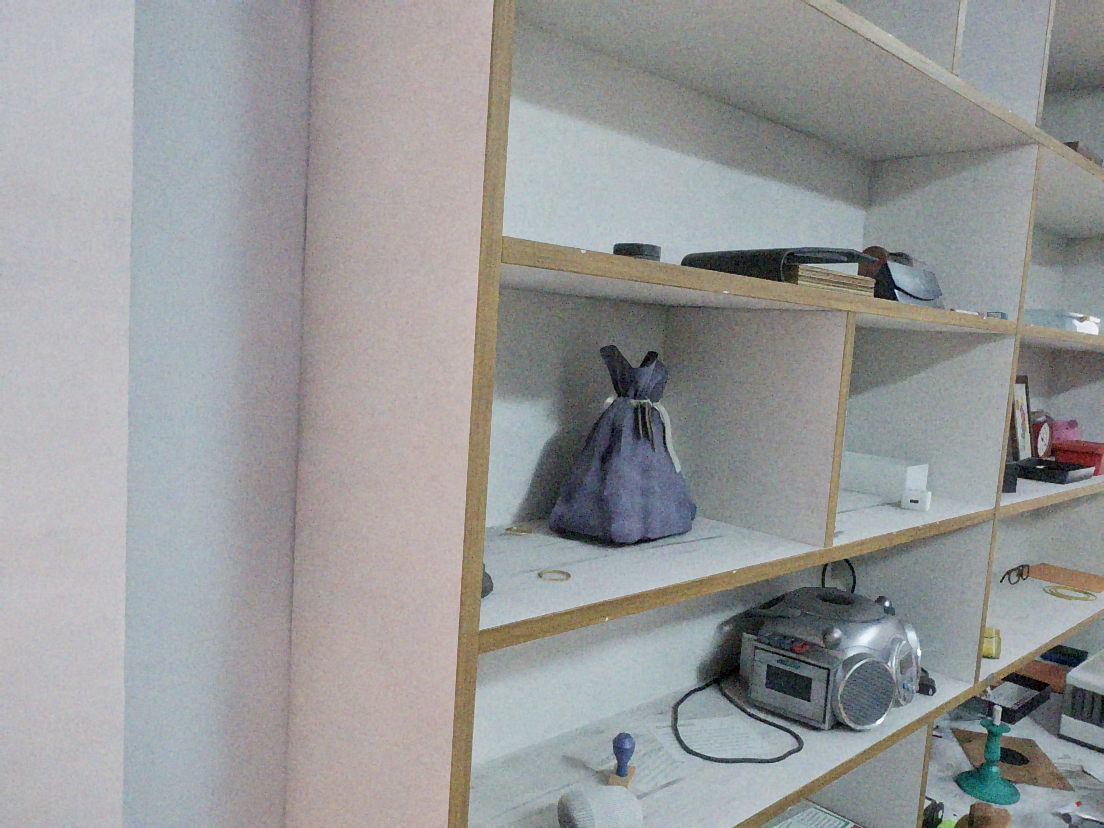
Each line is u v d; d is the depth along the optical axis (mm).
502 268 677
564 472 1074
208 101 737
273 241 791
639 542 968
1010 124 1222
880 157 1473
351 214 742
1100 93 1860
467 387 621
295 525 835
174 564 764
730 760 1075
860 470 1427
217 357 768
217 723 809
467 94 614
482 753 1035
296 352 819
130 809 763
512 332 989
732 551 955
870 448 1518
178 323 742
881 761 1338
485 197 604
